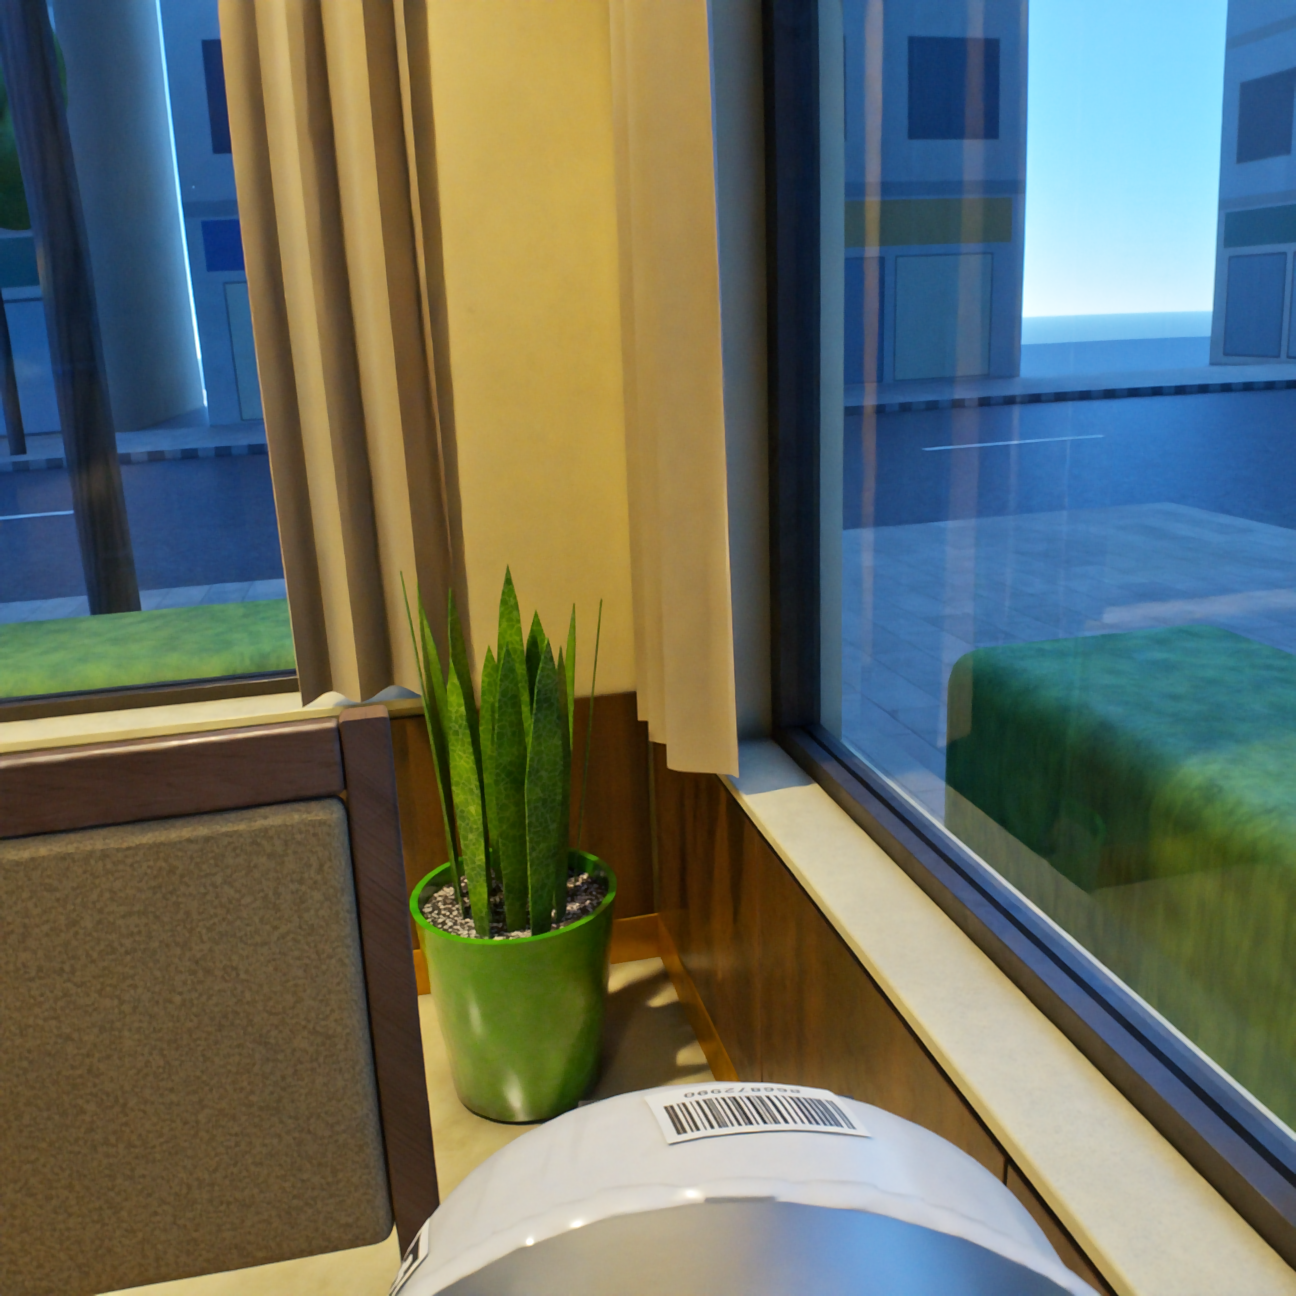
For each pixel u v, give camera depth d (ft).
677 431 4.501
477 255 5.910
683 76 4.159
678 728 4.823
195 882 2.346
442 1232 0.379
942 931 3.687
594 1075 5.838
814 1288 0.221
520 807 5.344
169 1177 2.393
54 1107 2.326
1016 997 3.314
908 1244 0.243
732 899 5.244
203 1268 2.431
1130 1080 2.842
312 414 5.743
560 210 5.941
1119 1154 2.662
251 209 5.388
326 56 5.434
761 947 4.848
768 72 4.657
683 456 4.520
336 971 2.429
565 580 6.432
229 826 2.354
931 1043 3.165
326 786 2.408
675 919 6.562
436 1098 5.905
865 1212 0.253
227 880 2.360
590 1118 0.407
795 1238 0.239
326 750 2.400
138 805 2.327
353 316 5.759
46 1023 2.306
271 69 5.377
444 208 5.821
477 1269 0.261
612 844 6.865
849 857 4.218
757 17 4.665
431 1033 6.459
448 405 6.063
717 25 4.641
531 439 6.198
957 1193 0.364
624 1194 0.264
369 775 2.425
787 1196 0.259
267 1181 2.442
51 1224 2.347
